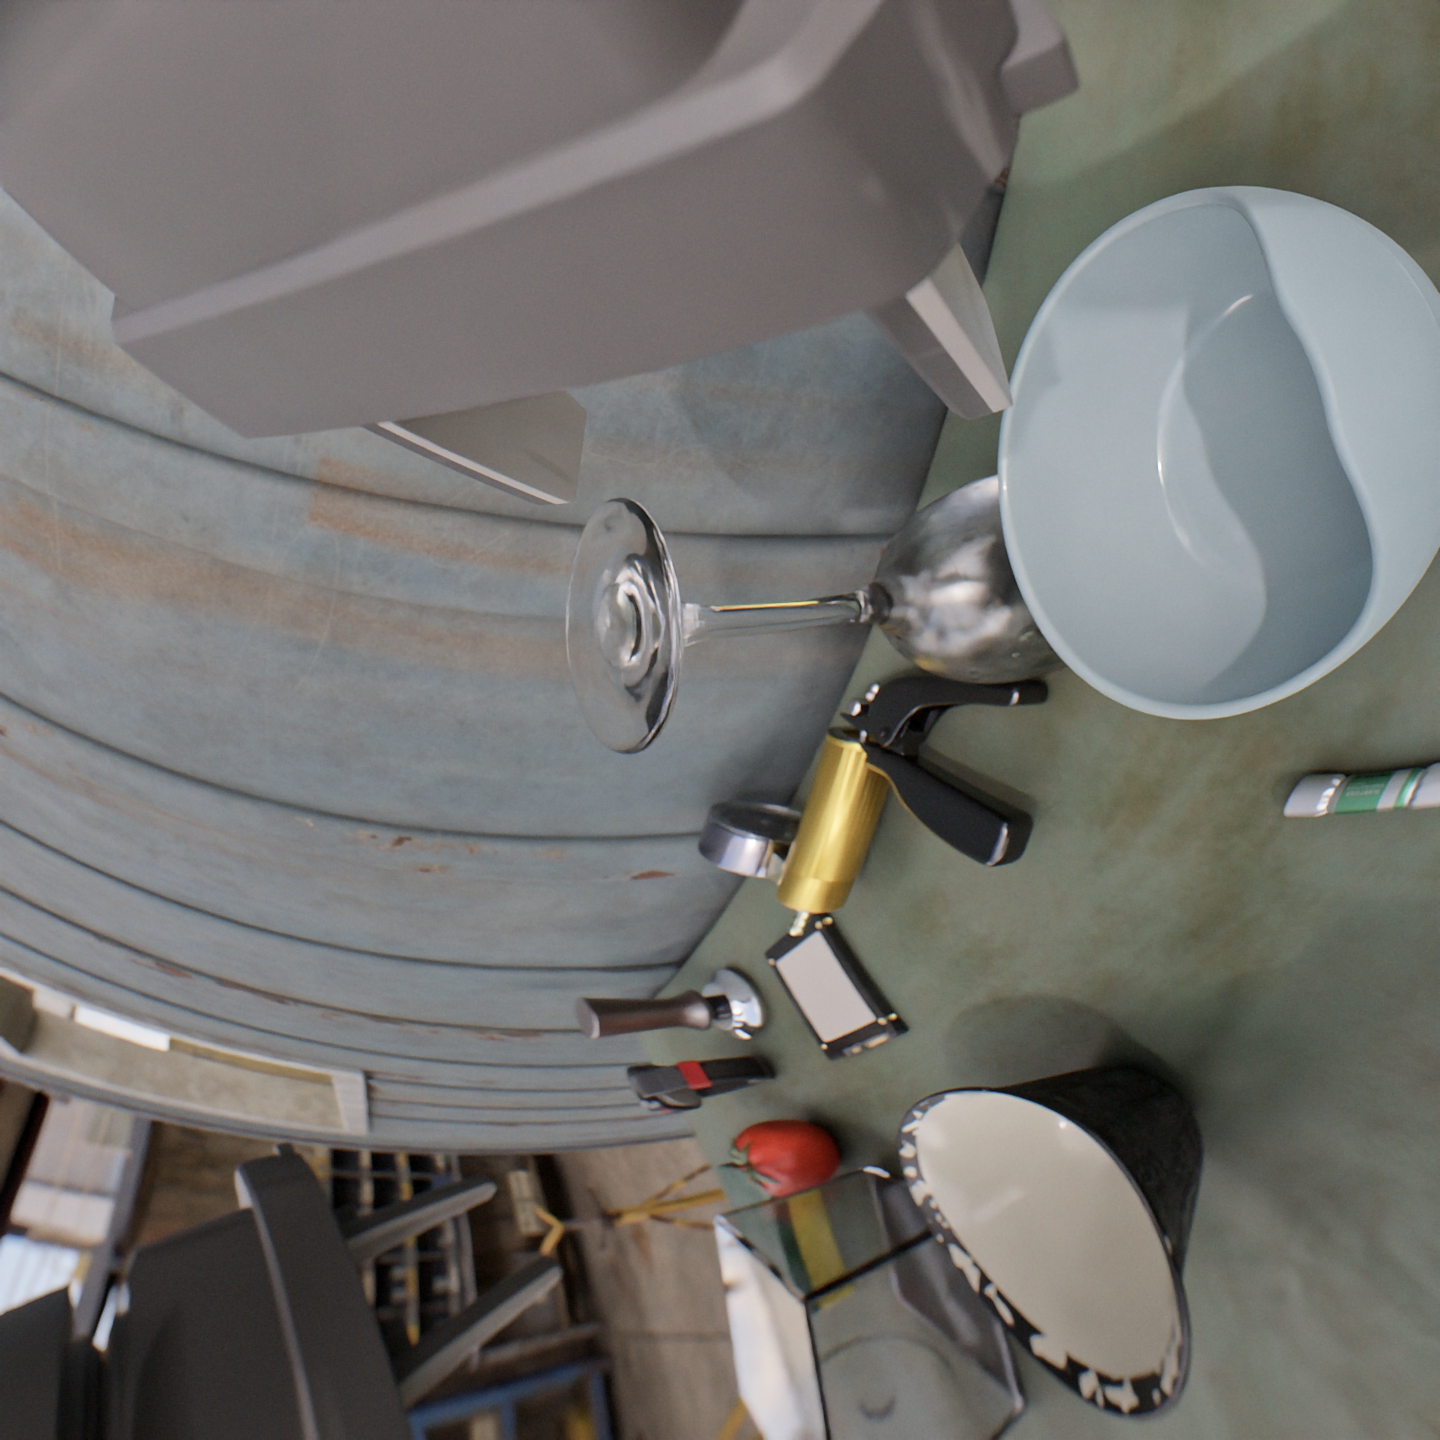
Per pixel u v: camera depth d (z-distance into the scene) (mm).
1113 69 248
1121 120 237
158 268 63
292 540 196
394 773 196
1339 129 158
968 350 81
